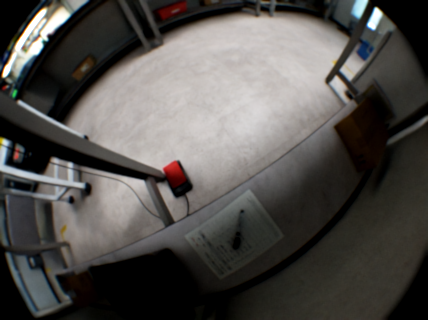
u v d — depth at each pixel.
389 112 0.232
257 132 0.684
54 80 0.654
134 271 0.277
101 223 0.690
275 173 0.438
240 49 0.854
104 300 0.374
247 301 0.345
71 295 0.224
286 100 0.704
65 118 1.091
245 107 0.724
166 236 0.438
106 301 0.372
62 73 0.759
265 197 0.426
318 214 0.381
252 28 0.941
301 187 0.414
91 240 0.673
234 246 0.390
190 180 0.676
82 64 0.765
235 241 0.393
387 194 0.218
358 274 0.129
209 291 0.370
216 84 0.786
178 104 0.787
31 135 0.081
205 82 0.801
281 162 0.443
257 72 0.776
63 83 0.882
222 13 1.124
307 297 0.206
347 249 0.250
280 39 0.860
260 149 0.663
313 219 0.381
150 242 0.439
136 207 0.682
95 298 0.321
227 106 0.739
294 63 0.769
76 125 0.968
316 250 0.389
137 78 0.926
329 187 0.394
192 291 0.344
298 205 0.403
